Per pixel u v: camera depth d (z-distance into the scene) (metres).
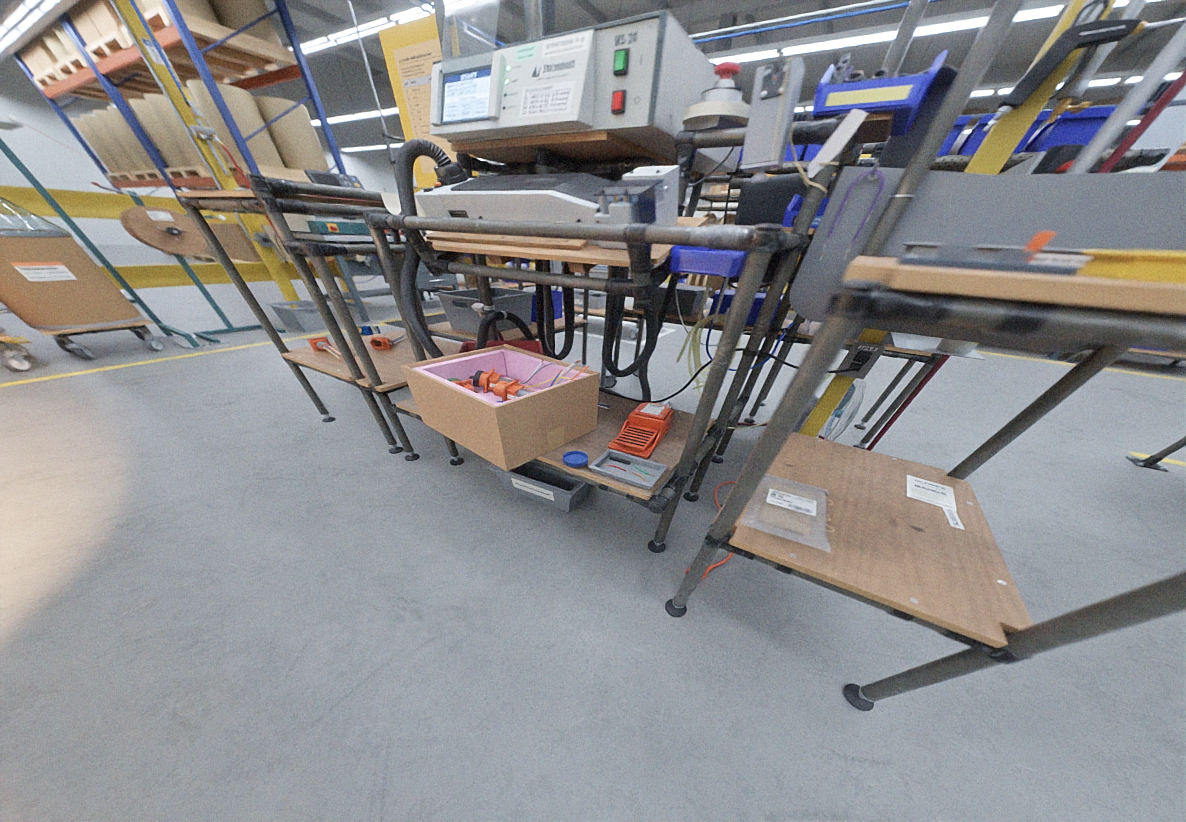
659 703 0.650
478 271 0.718
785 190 0.872
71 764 0.544
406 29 0.948
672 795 0.543
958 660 0.485
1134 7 0.517
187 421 1.458
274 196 0.788
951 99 0.456
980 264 0.283
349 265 2.882
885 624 0.805
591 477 0.711
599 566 0.912
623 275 0.818
